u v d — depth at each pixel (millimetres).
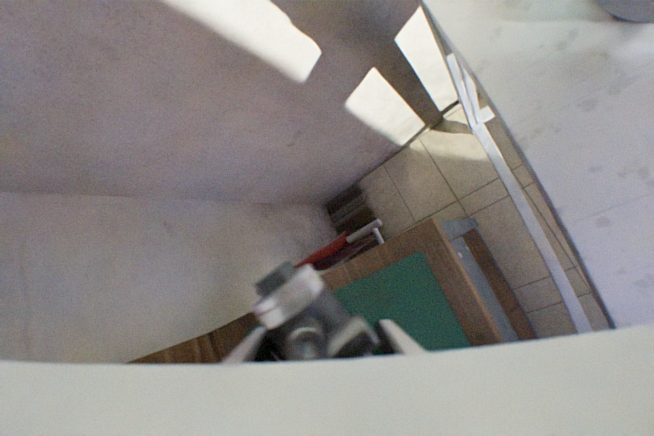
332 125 780
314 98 642
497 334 281
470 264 365
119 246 604
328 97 659
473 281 324
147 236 667
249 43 443
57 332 448
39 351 417
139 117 481
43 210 520
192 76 455
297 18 436
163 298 621
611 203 239
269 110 616
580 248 256
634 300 229
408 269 332
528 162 284
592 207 249
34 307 440
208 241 798
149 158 589
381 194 1238
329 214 1425
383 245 357
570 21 252
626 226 232
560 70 261
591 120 247
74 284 503
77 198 583
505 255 935
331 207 1416
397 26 534
